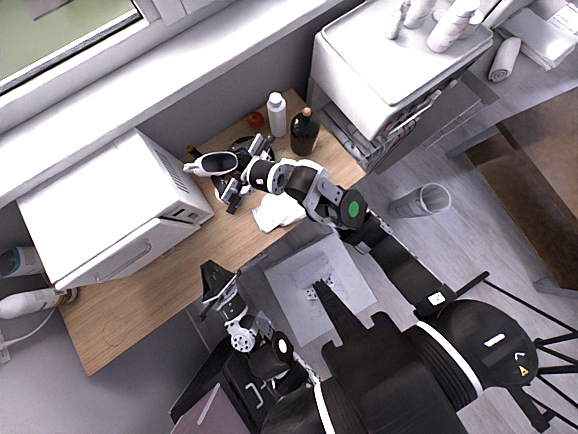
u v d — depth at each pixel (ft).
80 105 1.667
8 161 1.577
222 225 2.399
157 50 1.764
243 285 4.686
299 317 3.096
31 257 1.943
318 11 1.869
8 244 2.139
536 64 2.307
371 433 0.730
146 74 1.714
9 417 1.616
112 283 2.295
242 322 1.459
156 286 2.274
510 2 1.869
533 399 3.428
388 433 0.710
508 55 2.146
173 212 1.701
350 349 1.051
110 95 1.679
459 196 4.980
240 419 2.461
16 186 1.534
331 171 2.503
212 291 1.329
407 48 1.888
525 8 2.388
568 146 3.655
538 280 4.508
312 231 4.902
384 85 1.811
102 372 2.340
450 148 5.251
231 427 2.278
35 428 1.692
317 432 0.823
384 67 1.851
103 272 1.681
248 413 2.788
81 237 1.544
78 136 1.606
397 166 5.189
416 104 2.050
